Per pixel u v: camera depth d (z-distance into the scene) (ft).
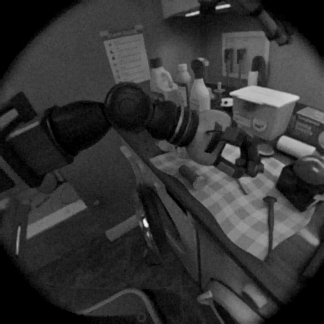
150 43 2.792
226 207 1.268
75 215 4.017
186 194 1.437
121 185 3.957
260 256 0.939
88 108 0.629
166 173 1.693
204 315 2.960
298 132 1.747
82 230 4.359
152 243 2.336
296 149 1.488
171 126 0.716
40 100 2.318
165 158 1.893
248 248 0.994
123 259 4.175
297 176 1.075
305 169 1.022
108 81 2.745
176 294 3.373
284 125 1.807
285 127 1.851
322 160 0.991
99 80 2.660
